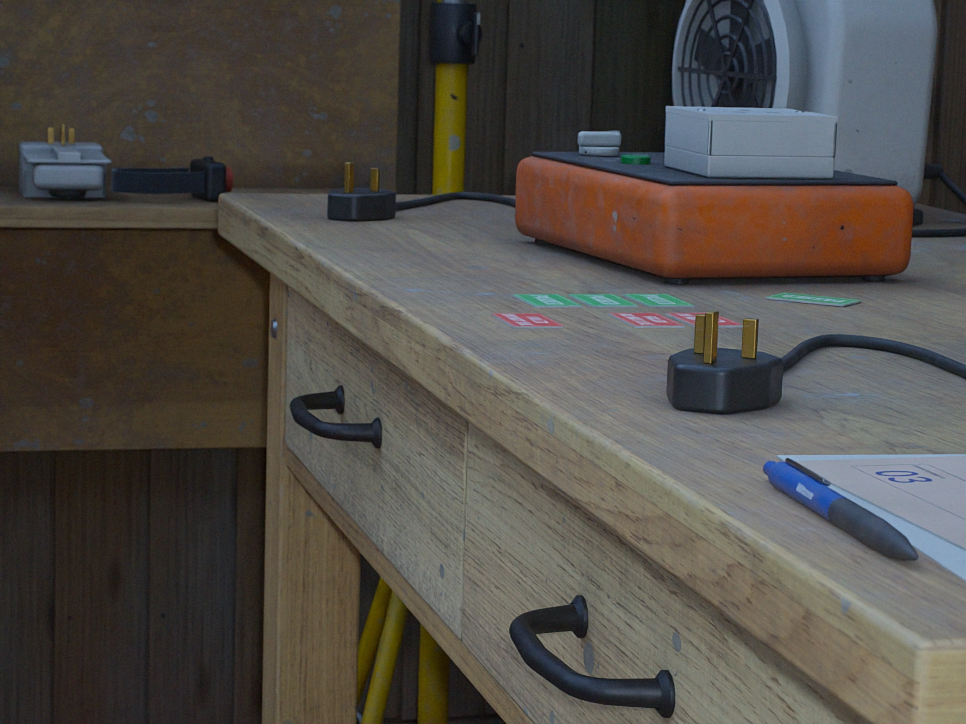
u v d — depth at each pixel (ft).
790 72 6.140
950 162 7.211
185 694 9.547
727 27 6.513
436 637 4.812
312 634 6.582
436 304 4.515
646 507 3.053
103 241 8.902
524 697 4.152
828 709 2.847
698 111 5.046
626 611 3.595
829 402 3.577
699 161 5.016
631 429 3.309
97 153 8.515
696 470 3.043
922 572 2.545
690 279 5.025
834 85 6.100
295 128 9.013
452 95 7.967
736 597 2.742
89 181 8.228
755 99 6.344
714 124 4.958
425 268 5.069
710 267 4.903
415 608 4.992
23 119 8.760
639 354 3.983
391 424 5.170
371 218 6.007
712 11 6.463
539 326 4.243
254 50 8.929
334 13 8.981
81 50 8.772
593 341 4.112
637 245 4.967
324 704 6.623
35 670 9.390
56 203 8.166
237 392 9.119
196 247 8.992
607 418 3.387
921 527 2.739
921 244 5.866
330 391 5.836
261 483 9.484
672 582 3.390
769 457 3.143
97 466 9.314
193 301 9.021
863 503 2.866
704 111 5.054
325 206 6.357
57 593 9.345
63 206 8.072
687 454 3.145
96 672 9.443
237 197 6.531
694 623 3.302
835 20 6.072
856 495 2.902
